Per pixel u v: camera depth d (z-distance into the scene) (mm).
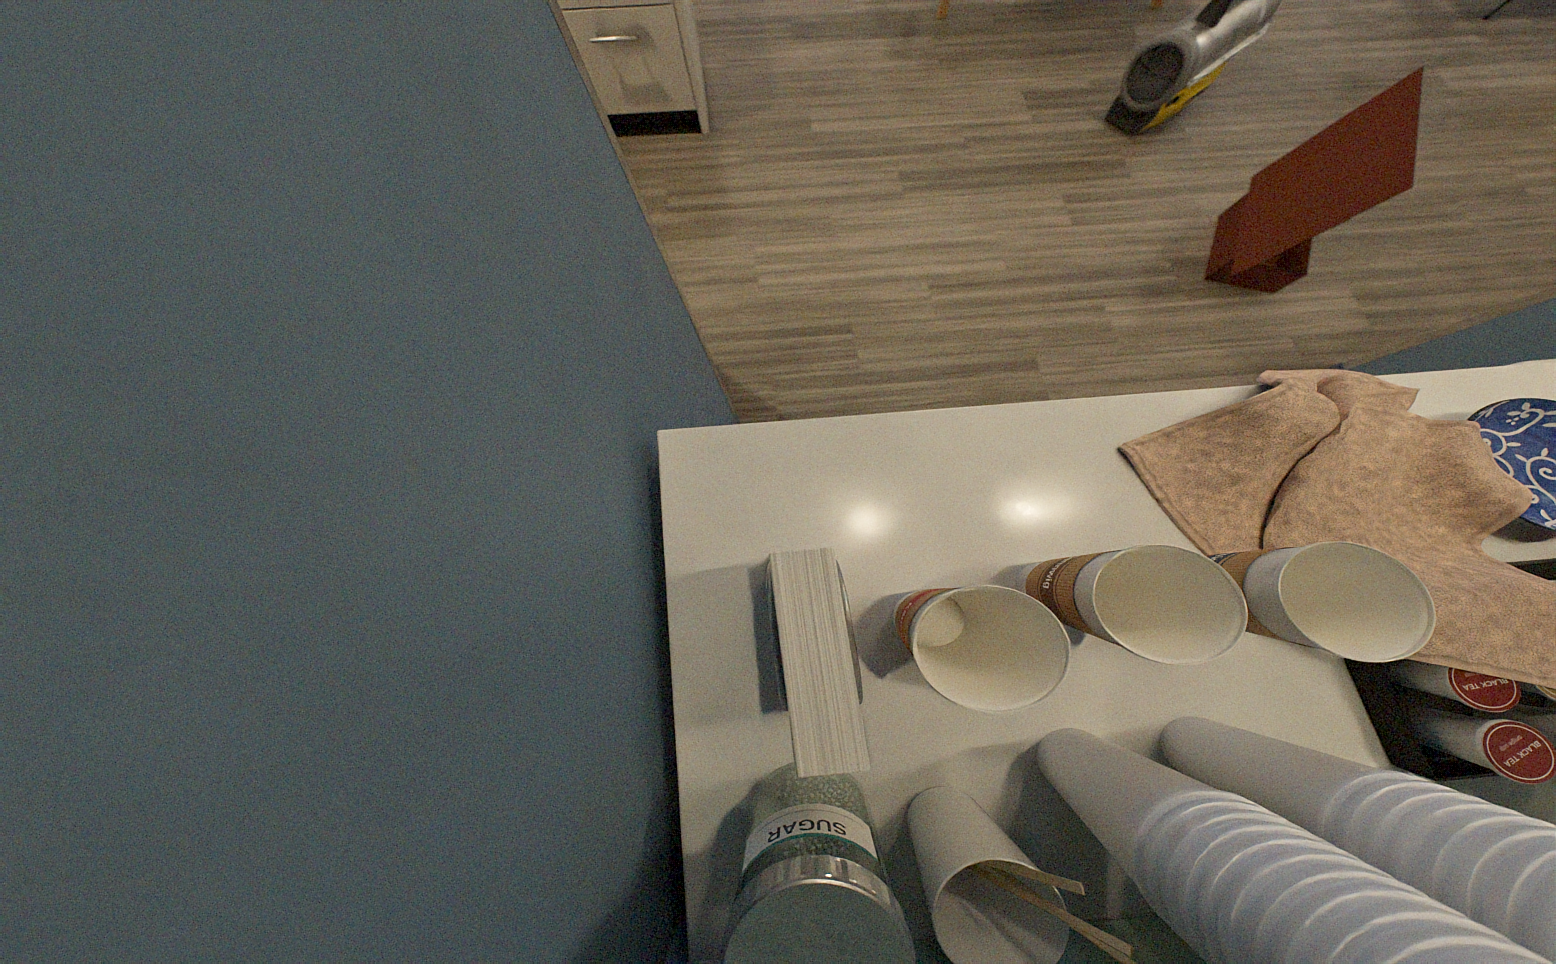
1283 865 162
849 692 204
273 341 111
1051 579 283
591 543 267
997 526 353
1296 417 327
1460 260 1514
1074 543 350
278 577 105
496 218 215
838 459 368
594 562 267
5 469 70
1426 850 175
